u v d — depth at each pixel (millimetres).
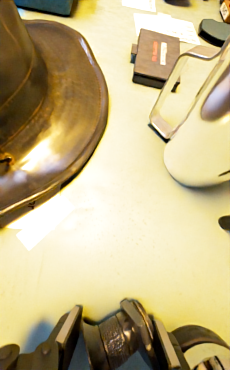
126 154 167
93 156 161
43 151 148
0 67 106
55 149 151
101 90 179
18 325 108
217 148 102
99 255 130
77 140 160
